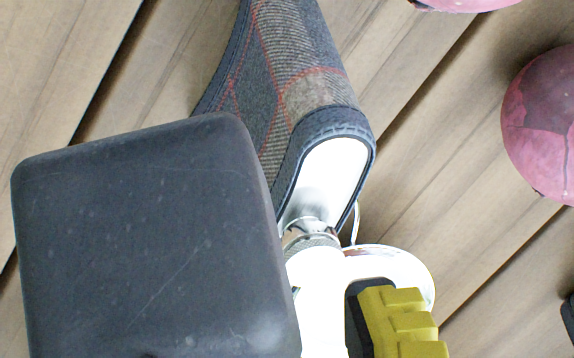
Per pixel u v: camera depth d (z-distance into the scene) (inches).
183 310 3.02
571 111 13.60
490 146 16.82
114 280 3.07
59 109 13.93
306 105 10.71
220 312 3.00
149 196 3.15
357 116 10.56
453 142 16.51
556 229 19.29
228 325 2.99
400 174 16.84
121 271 3.08
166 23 13.20
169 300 3.03
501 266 20.21
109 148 3.23
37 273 3.11
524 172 14.61
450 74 15.22
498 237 19.04
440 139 16.37
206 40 13.58
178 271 3.06
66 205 3.17
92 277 3.08
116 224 3.13
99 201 3.16
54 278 3.09
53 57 13.20
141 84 13.93
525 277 20.42
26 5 12.47
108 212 3.15
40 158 3.26
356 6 13.73
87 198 3.17
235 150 3.20
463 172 17.20
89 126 14.45
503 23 14.64
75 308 3.05
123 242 3.11
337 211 11.41
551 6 14.60
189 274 3.05
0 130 13.98
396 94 15.29
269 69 11.73
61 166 3.22
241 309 3.00
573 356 23.78
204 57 13.81
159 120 14.55
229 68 13.48
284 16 11.88
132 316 3.03
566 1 14.59
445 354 7.87
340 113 10.47
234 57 13.35
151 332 3.01
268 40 11.87
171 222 3.12
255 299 3.01
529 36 14.98
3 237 15.74
